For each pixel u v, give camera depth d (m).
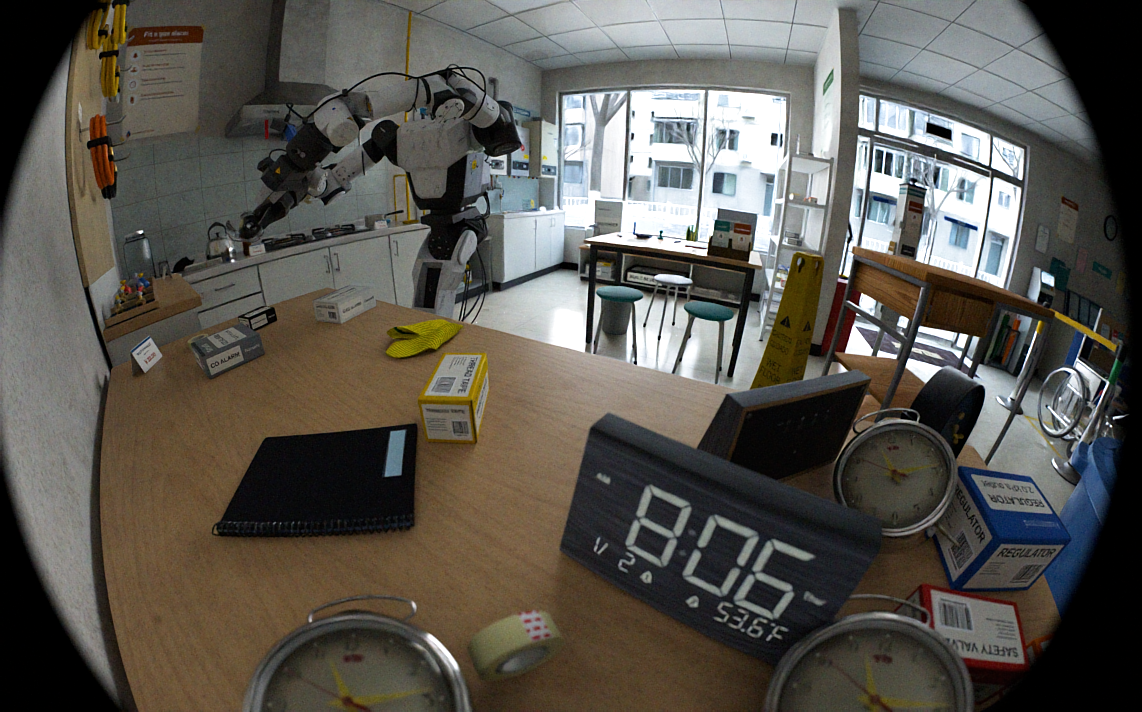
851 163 1.894
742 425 0.264
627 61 3.518
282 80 1.418
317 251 1.785
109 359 0.480
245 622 0.152
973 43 0.932
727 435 0.274
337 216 2.339
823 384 0.284
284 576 0.199
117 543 0.149
